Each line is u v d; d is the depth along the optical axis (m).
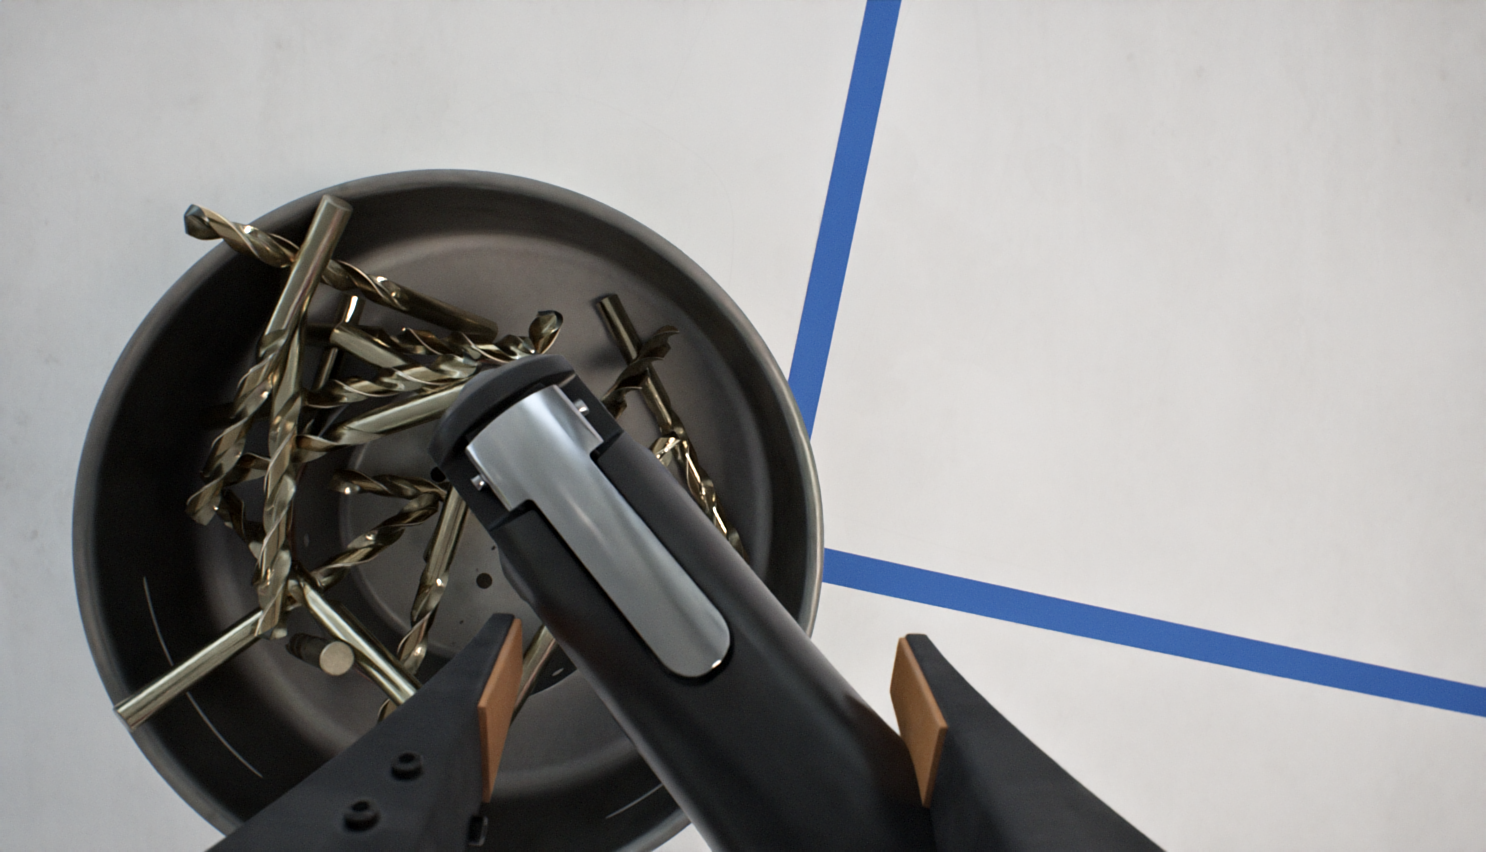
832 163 0.386
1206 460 0.407
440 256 0.372
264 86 0.364
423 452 0.373
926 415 0.394
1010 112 0.392
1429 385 0.416
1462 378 0.418
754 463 0.386
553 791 0.369
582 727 0.385
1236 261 0.405
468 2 0.370
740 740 0.123
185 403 0.327
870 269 0.389
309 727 0.368
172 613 0.327
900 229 0.390
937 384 0.394
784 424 0.309
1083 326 0.399
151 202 0.361
